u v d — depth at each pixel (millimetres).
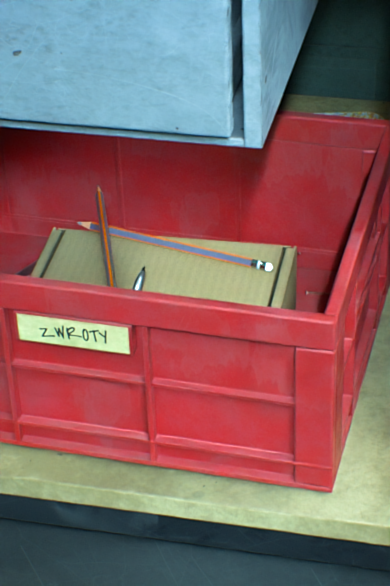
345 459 1211
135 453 1205
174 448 1193
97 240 1337
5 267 1426
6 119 1008
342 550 1176
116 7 929
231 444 1175
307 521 1163
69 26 944
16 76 973
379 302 1324
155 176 1395
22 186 1441
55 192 1435
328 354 1091
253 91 954
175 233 1425
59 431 1216
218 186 1383
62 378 1182
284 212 1380
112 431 1195
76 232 1349
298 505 1170
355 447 1222
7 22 952
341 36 1691
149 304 1108
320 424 1130
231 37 933
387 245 1336
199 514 1185
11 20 951
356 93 1728
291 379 1123
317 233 1384
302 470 1160
